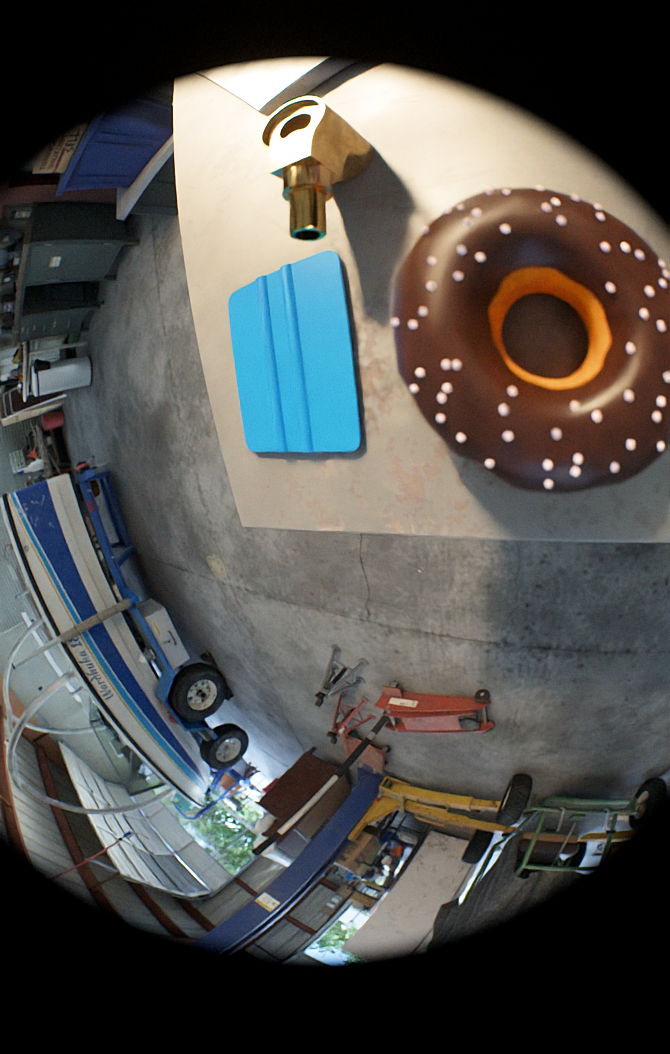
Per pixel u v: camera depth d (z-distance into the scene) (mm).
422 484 133
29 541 1693
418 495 136
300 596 1599
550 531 103
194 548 2177
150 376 1808
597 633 723
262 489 199
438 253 61
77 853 1552
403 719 1226
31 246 857
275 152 65
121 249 1613
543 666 887
